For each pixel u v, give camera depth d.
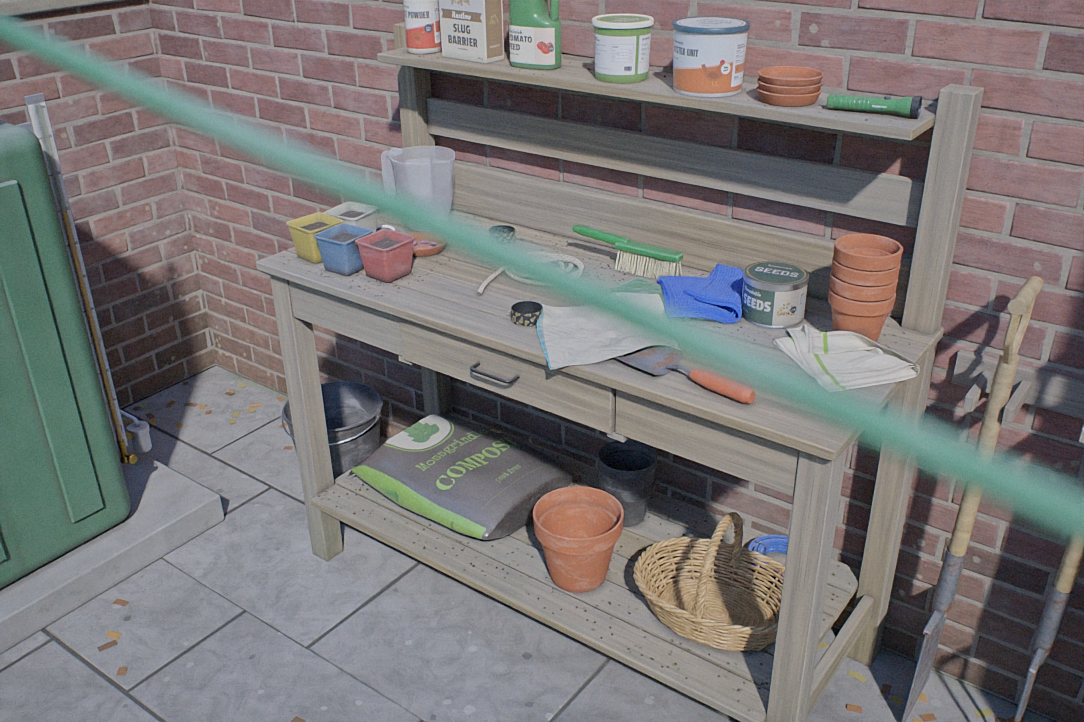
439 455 2.493
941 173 1.791
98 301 3.253
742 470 1.726
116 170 3.181
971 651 2.227
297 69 2.822
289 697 2.261
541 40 2.115
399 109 2.641
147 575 2.647
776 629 1.985
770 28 1.957
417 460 2.482
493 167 2.527
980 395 1.879
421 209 0.140
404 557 2.703
